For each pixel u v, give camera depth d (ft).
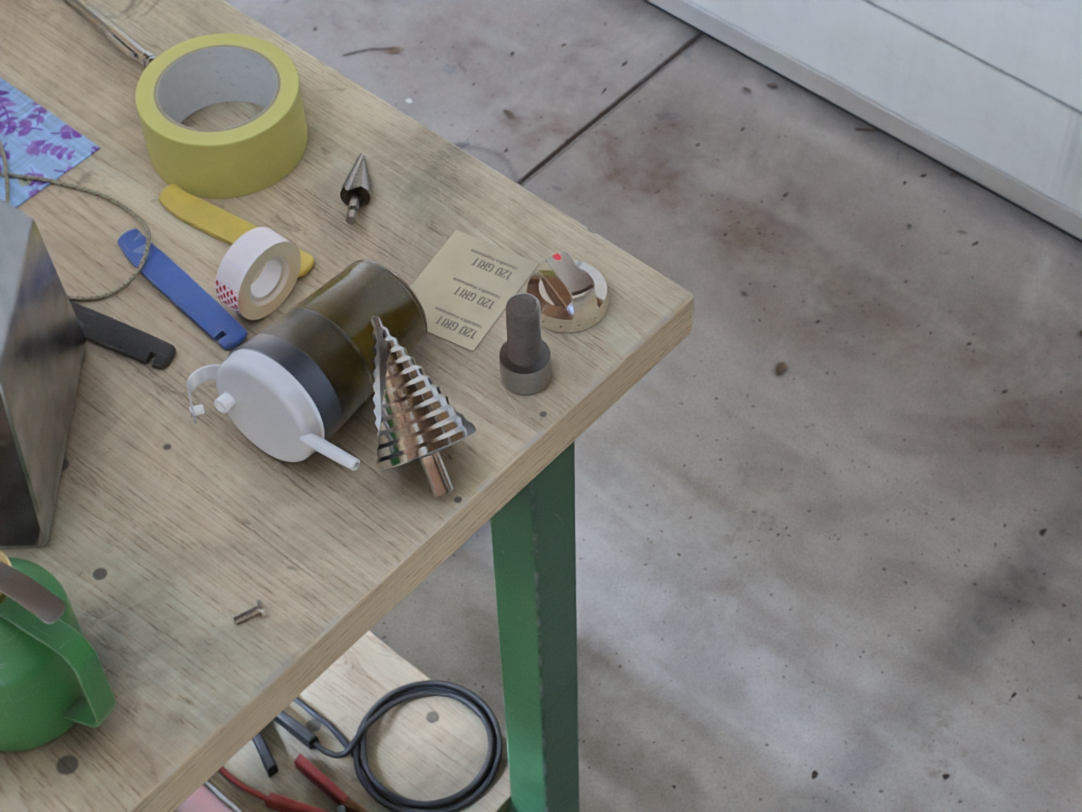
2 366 3.271
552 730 5.105
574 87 8.536
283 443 3.586
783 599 6.903
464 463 3.652
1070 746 6.523
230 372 3.541
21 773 3.279
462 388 3.762
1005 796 6.417
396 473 3.642
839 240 7.945
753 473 7.241
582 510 7.158
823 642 6.791
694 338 7.646
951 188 8.108
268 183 4.096
